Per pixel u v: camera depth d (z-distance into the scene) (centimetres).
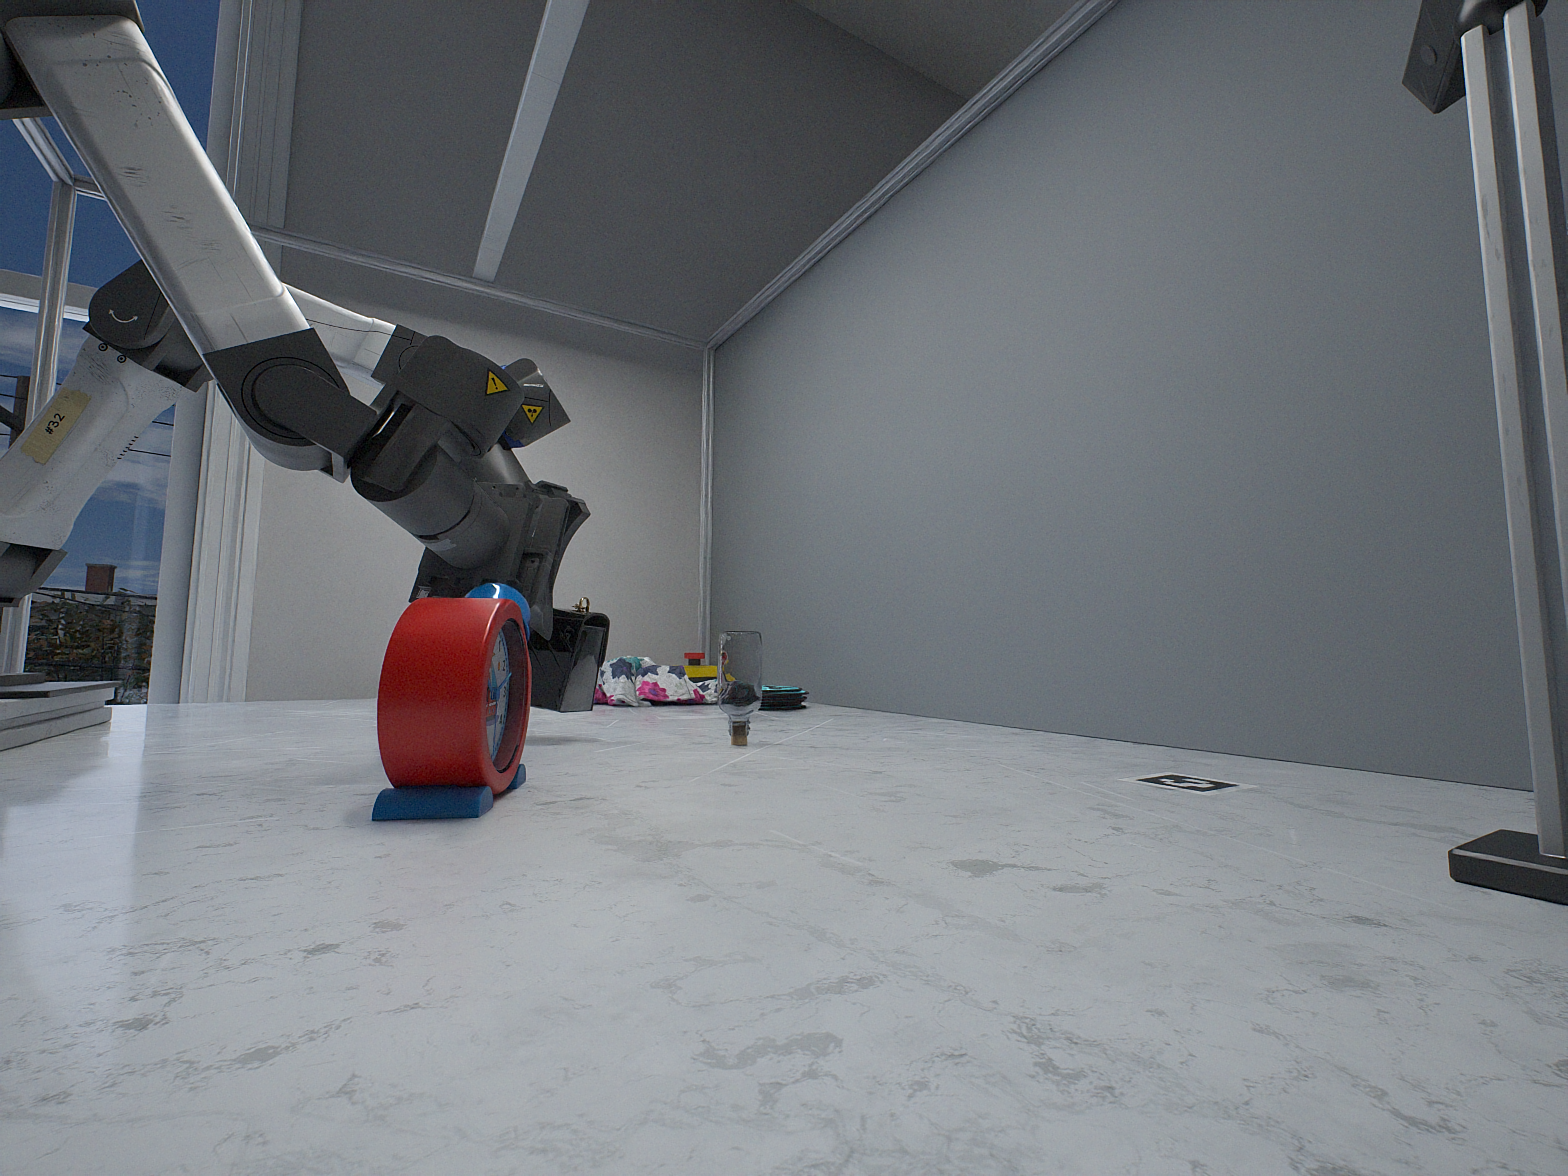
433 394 45.1
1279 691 54.3
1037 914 22.1
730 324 141.0
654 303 161.8
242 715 84.9
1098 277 70.4
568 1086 13.3
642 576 154.9
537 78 82.3
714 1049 14.5
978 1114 12.5
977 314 84.6
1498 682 43.9
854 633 102.4
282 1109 12.5
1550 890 23.4
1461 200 46.7
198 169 39.2
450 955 18.9
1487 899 23.7
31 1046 14.5
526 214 148.1
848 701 102.7
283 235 112.2
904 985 17.4
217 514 116.5
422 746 34.0
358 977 17.6
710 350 151.7
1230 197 59.6
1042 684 73.4
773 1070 13.8
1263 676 55.4
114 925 20.8
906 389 95.3
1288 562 54.3
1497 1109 12.8
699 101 172.5
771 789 41.7
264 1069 13.7
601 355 154.1
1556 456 25.2
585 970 18.1
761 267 178.0
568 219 152.7
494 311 143.1
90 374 62.6
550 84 83.1
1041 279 76.5
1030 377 77.1
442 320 137.8
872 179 200.3
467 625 35.8
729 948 19.4
